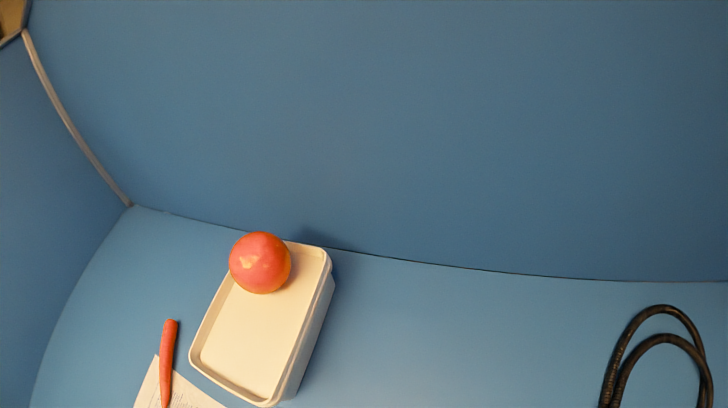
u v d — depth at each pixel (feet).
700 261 0.532
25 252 0.964
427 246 1.167
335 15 0.526
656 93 0.322
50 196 1.259
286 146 0.935
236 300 1.043
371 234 1.222
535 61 0.458
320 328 1.118
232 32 0.609
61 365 0.913
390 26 0.518
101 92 0.947
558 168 0.647
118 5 0.514
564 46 0.395
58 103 1.144
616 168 0.545
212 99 0.839
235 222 1.592
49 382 0.760
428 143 0.754
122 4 0.513
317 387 0.940
